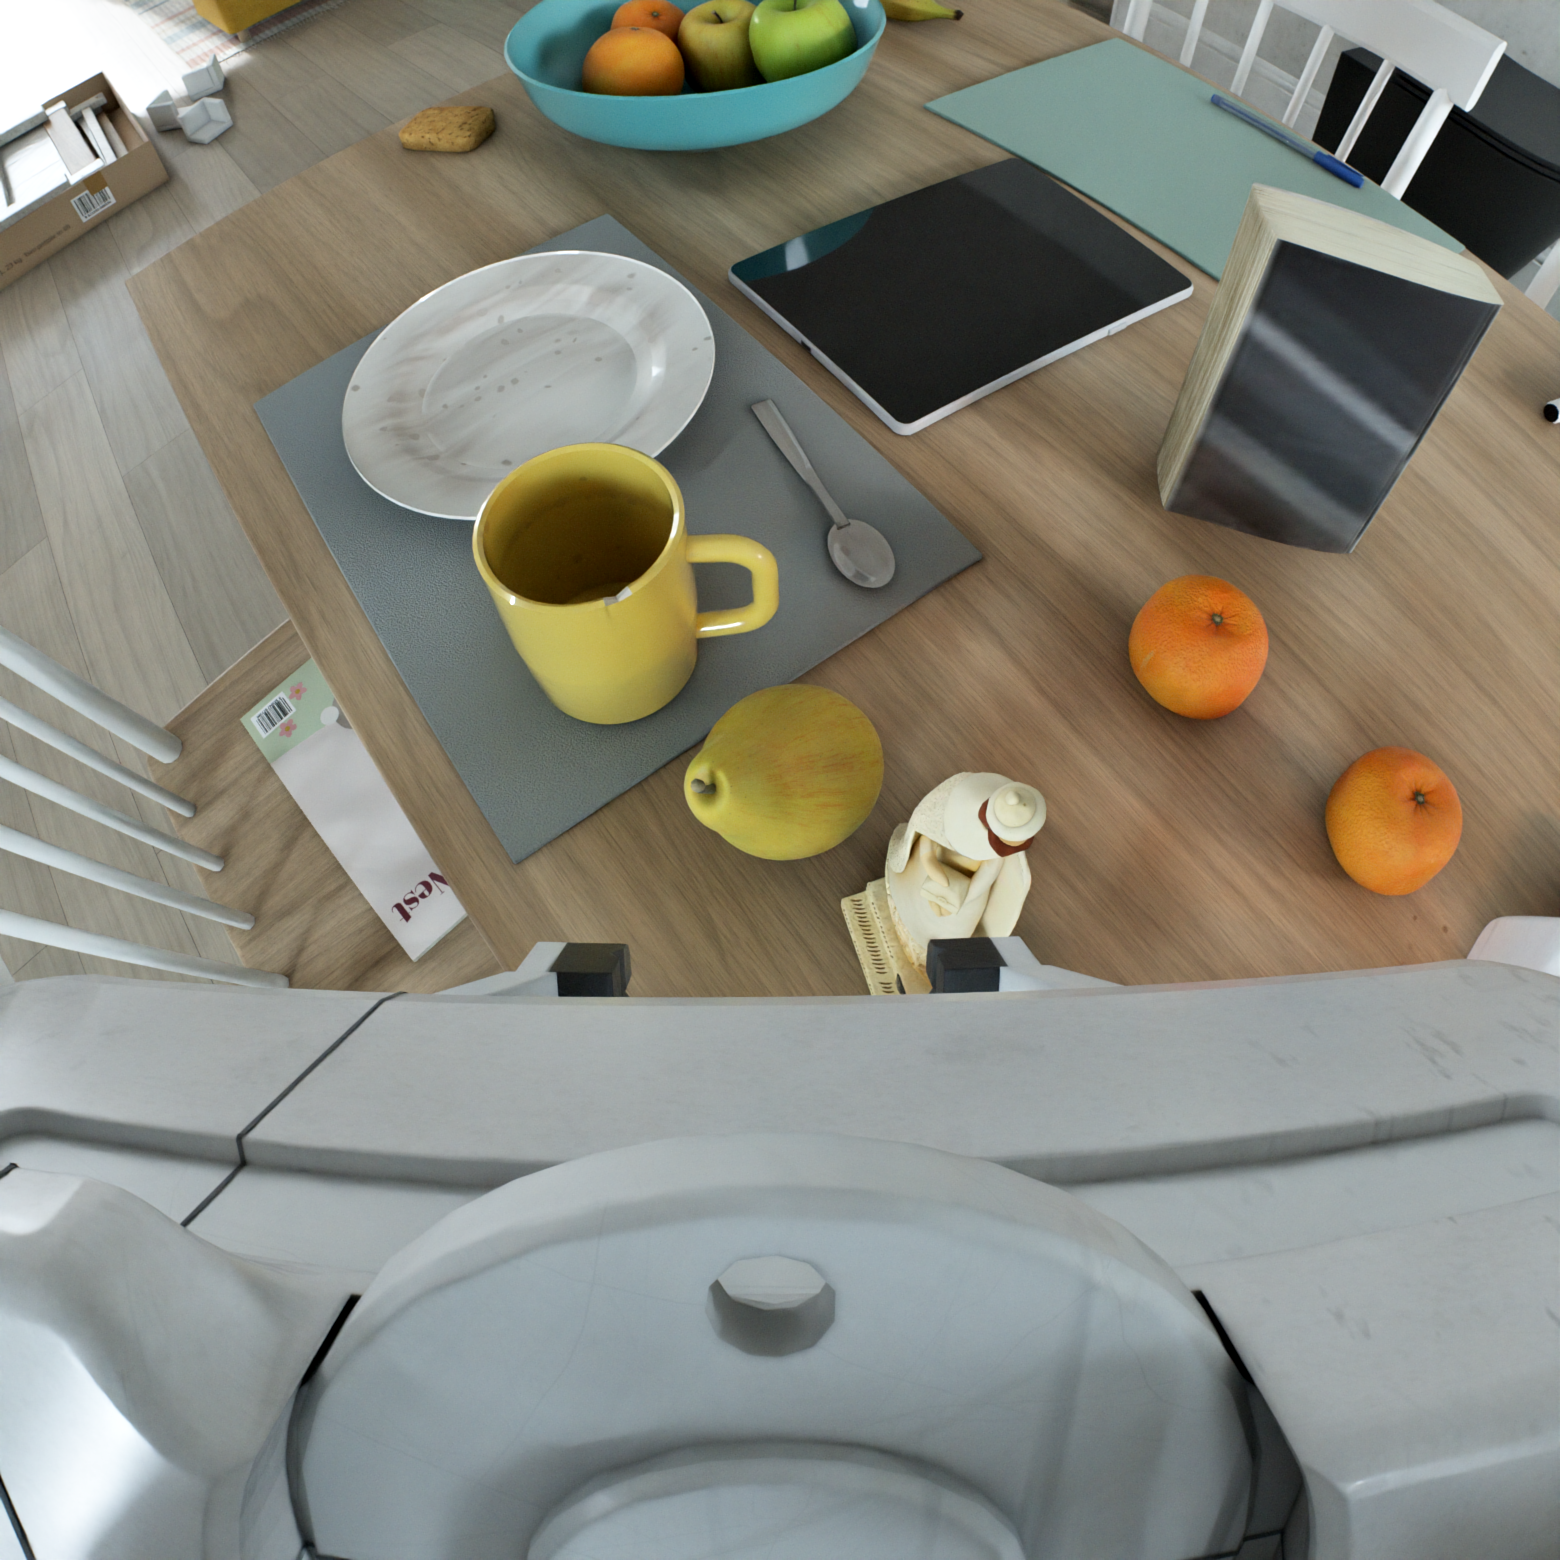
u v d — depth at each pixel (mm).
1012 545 476
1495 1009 90
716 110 530
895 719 441
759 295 543
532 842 420
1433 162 1328
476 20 2198
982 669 450
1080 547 475
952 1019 99
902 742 437
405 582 477
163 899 620
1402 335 341
